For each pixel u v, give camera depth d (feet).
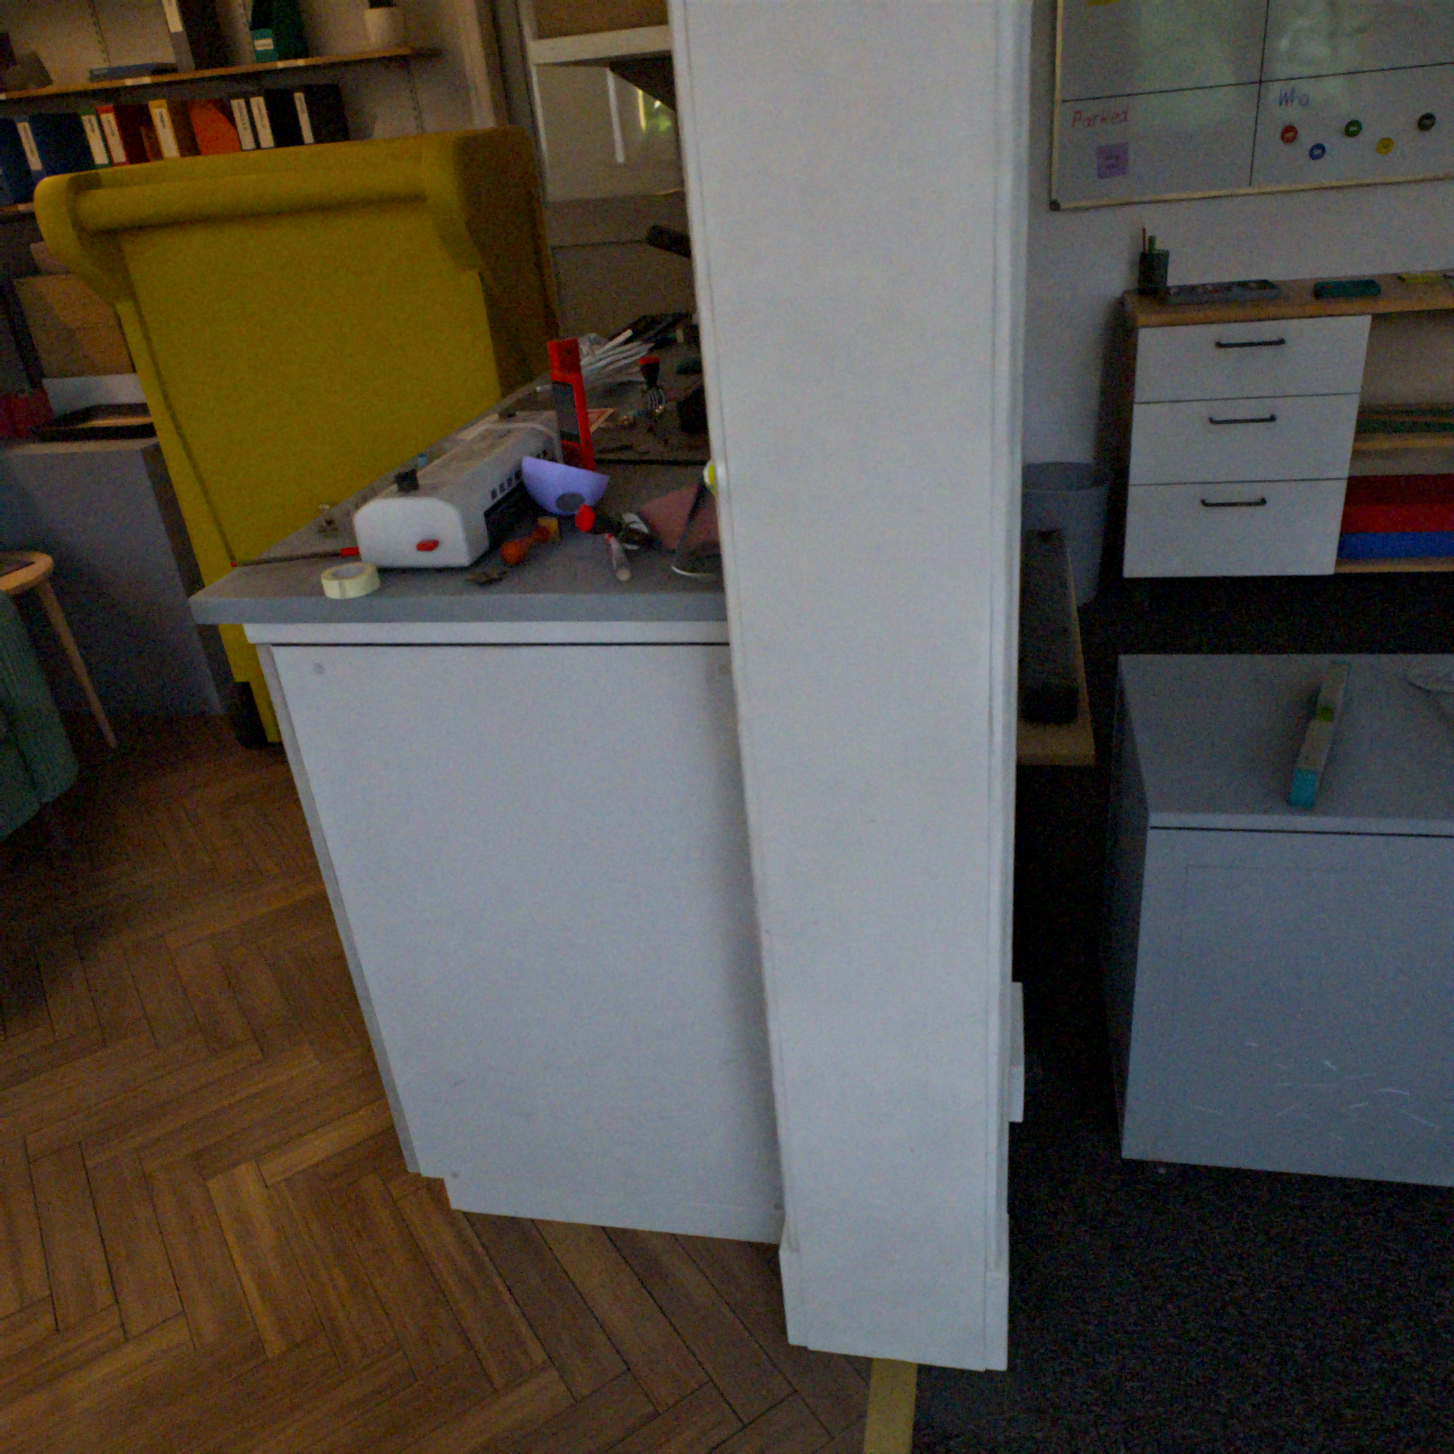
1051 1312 4.731
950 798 3.422
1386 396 10.506
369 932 4.747
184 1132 6.028
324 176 7.307
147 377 8.256
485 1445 4.458
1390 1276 4.742
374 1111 6.040
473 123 15.822
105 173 7.715
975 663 3.217
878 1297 4.457
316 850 4.612
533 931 4.578
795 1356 4.661
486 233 7.831
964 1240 4.232
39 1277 5.319
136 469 9.488
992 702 3.281
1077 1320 4.691
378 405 8.341
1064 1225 5.081
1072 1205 5.167
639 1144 5.005
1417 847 4.209
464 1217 5.400
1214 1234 4.979
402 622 4.020
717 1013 4.588
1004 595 3.136
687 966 4.509
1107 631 10.404
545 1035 4.820
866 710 3.345
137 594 10.039
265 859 8.287
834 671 3.309
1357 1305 4.645
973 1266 4.283
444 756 4.279
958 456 2.972
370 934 4.751
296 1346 4.897
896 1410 4.423
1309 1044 4.671
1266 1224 5.000
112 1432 4.637
